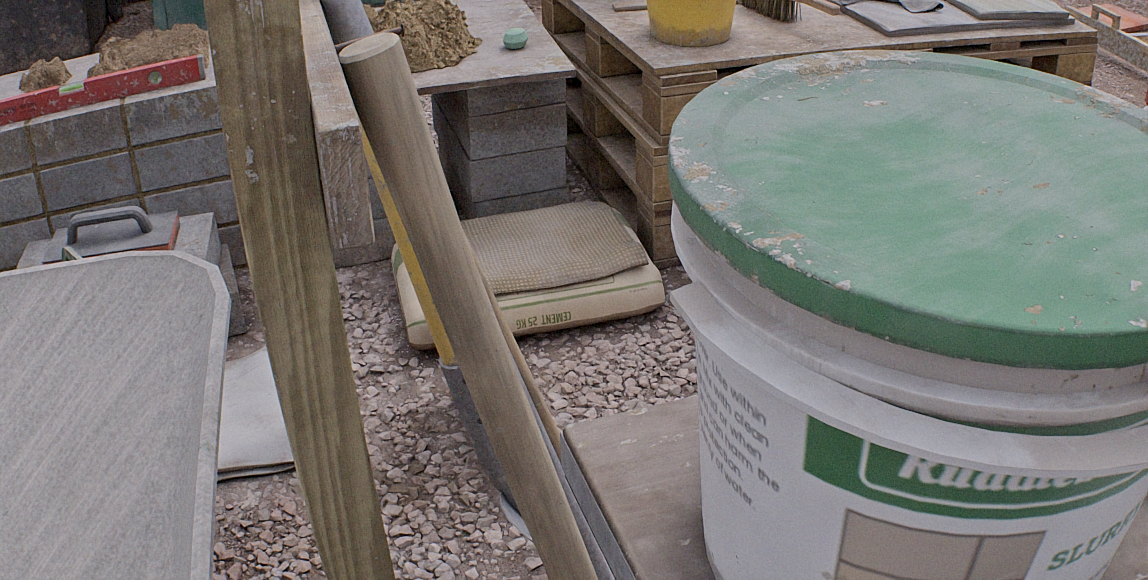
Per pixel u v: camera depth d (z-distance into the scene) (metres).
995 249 0.297
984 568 0.321
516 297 1.925
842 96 0.403
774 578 0.373
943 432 0.275
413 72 2.052
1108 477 0.301
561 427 1.753
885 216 0.316
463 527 1.546
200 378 0.950
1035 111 0.394
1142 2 4.255
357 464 0.661
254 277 0.572
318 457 0.649
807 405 0.286
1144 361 0.260
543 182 2.271
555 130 2.219
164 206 2.083
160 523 0.933
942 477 0.300
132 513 0.945
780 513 0.352
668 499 0.475
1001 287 0.279
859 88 0.411
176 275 1.049
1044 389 0.274
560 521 0.829
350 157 0.509
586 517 0.508
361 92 0.602
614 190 2.455
